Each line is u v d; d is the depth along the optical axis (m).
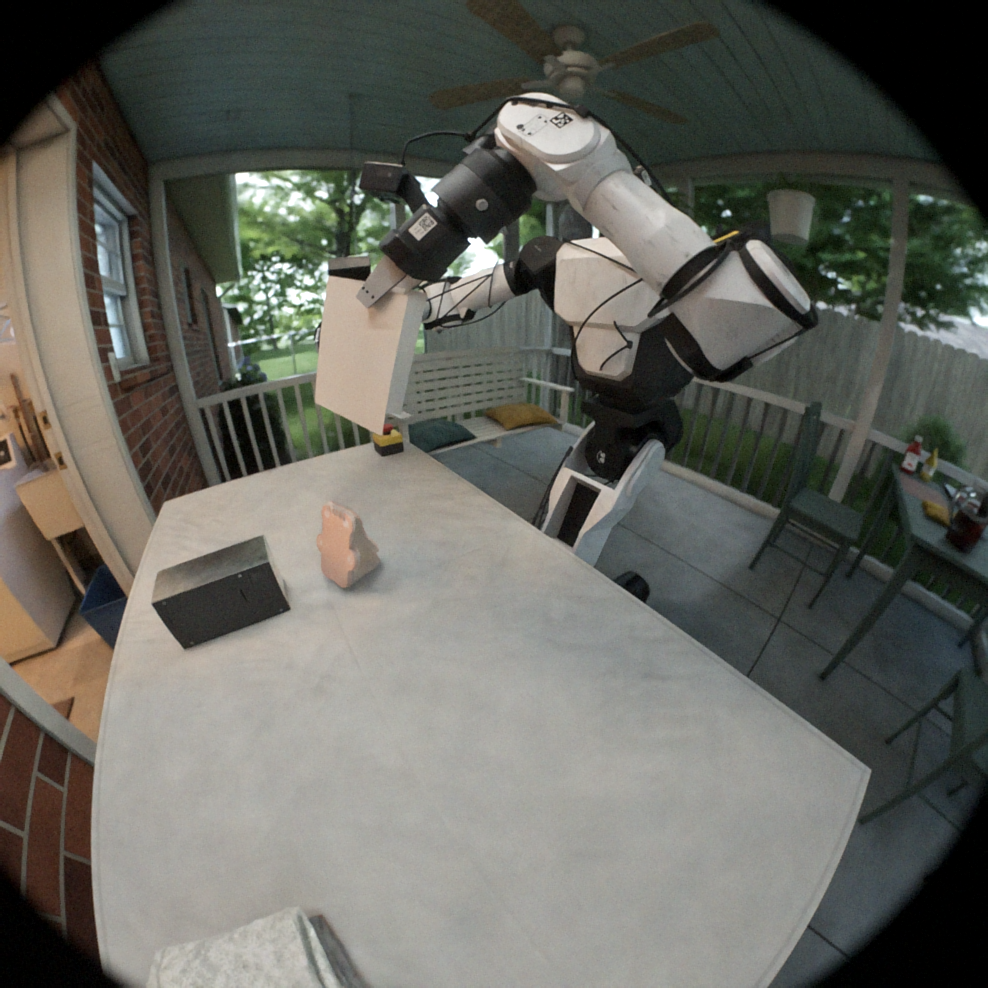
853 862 0.366
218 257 3.707
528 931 0.155
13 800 0.134
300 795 0.252
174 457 1.475
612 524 0.727
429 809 0.252
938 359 1.519
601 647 0.408
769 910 0.118
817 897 0.107
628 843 0.209
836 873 0.368
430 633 0.441
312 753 0.293
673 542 1.860
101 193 0.654
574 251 0.508
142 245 1.116
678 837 0.203
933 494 0.800
